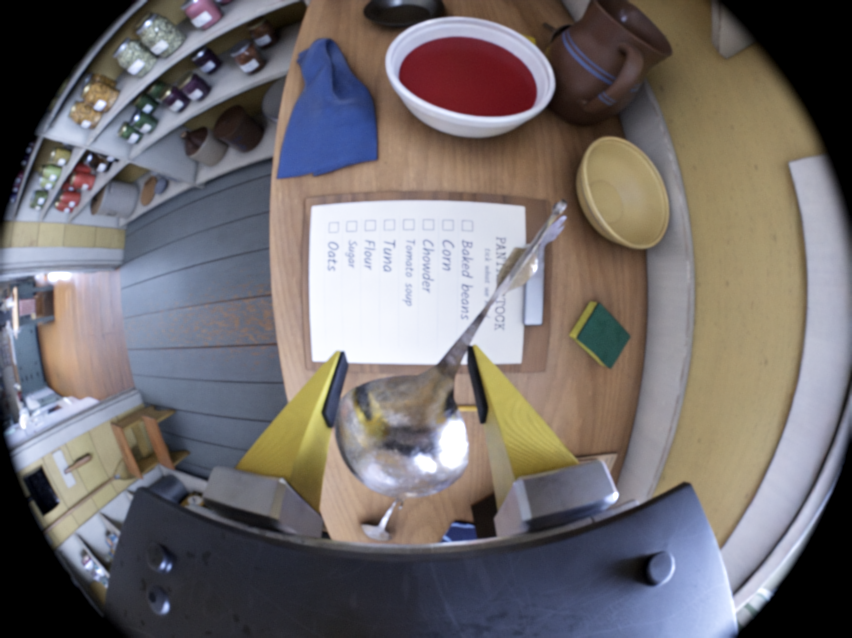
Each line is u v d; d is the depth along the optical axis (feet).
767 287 0.407
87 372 4.244
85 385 4.320
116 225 3.293
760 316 0.452
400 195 1.026
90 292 3.872
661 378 0.994
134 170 2.907
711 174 0.563
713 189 0.581
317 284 1.068
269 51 1.605
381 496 1.229
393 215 1.033
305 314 1.088
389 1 0.797
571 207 1.042
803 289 0.233
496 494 0.223
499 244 1.052
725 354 0.640
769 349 0.406
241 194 3.751
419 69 0.748
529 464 0.185
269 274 3.960
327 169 0.995
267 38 1.435
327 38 0.828
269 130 3.294
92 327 4.026
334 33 0.876
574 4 0.708
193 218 3.772
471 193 1.026
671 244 0.869
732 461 0.504
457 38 0.717
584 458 1.193
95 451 2.302
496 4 0.834
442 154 1.012
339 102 0.900
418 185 1.031
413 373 1.125
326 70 0.837
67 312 3.919
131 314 4.006
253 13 0.781
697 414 0.774
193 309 4.018
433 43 0.723
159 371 4.195
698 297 0.794
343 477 1.212
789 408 0.274
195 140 2.582
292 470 0.182
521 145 1.003
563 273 1.083
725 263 0.611
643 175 0.871
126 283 3.896
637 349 1.134
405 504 1.237
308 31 0.862
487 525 1.038
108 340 4.087
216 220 3.801
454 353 0.340
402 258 1.058
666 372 0.960
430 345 1.105
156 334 4.077
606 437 1.200
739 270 0.541
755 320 0.479
